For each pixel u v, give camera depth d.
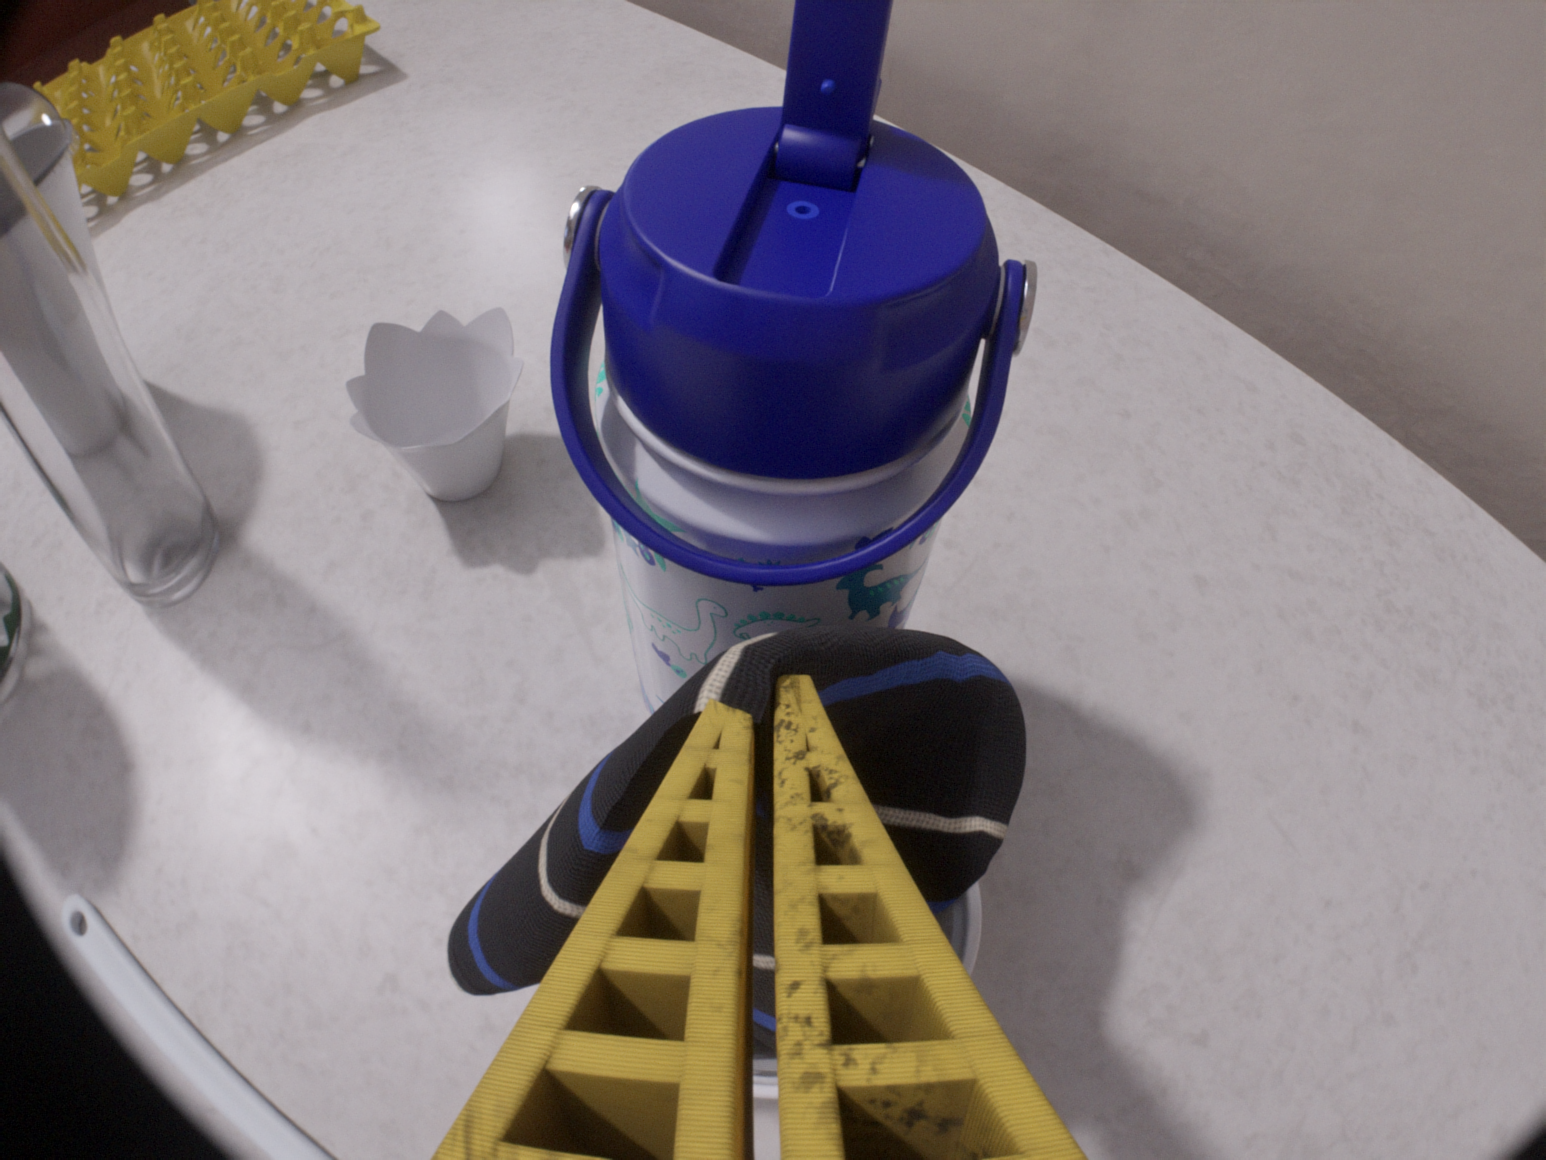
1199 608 0.302
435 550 0.272
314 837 0.197
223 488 0.269
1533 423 0.374
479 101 0.480
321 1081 0.147
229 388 0.302
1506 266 0.350
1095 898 0.226
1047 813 0.243
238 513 0.264
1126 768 0.256
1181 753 0.261
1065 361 0.382
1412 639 0.303
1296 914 0.223
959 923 0.133
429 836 0.208
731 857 0.058
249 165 0.415
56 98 0.430
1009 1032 0.196
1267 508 0.340
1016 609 0.292
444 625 0.254
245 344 0.320
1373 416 0.452
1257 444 0.365
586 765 0.233
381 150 0.433
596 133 0.462
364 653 0.241
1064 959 0.212
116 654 0.213
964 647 0.149
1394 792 0.255
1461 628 0.309
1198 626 0.296
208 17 0.494
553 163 0.437
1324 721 0.274
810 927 0.050
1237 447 0.362
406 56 0.522
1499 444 0.396
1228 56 0.405
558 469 0.303
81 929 0.144
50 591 0.218
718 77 0.526
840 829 0.065
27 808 0.161
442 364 0.290
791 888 0.055
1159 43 0.429
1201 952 0.215
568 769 0.231
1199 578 0.311
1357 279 0.420
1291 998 0.203
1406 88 0.344
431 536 0.275
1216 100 0.425
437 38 0.546
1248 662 0.288
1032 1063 0.189
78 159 0.344
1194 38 0.413
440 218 0.394
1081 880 0.229
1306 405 0.390
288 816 0.199
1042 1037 0.195
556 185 0.423
